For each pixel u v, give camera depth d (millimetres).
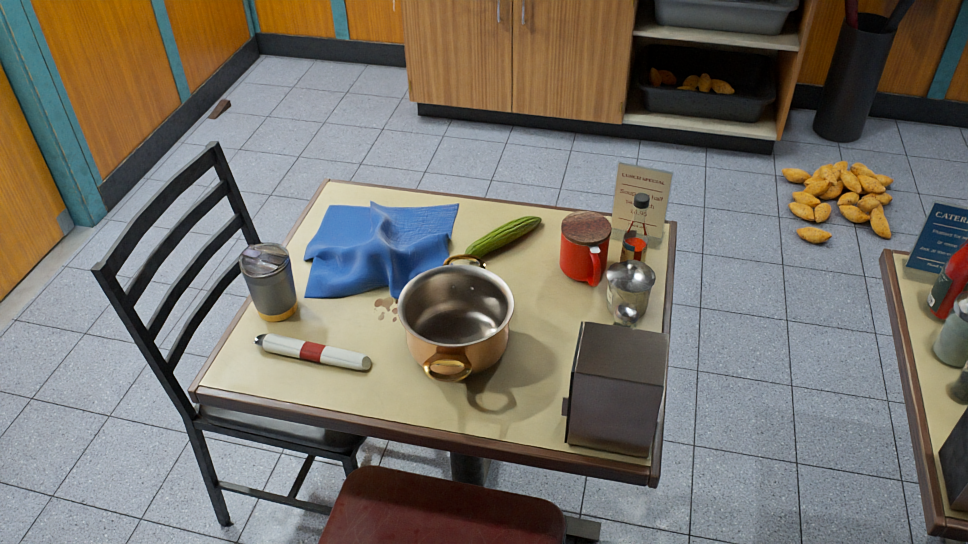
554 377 1239
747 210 2775
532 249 1477
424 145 3131
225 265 2598
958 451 1040
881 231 2627
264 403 1209
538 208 1573
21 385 2212
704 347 2283
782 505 1884
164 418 2118
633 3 2692
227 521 1864
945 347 1222
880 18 2909
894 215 2740
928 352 1261
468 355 1189
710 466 1974
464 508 1374
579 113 3041
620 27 2767
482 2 2827
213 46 3361
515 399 1207
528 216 1508
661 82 3245
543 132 3189
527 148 3101
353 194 1621
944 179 2903
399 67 3645
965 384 1159
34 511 1900
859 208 2656
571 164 3011
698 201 2819
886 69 3108
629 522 1860
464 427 1169
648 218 1463
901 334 1295
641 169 1399
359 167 3021
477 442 1148
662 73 3217
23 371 2253
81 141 2633
